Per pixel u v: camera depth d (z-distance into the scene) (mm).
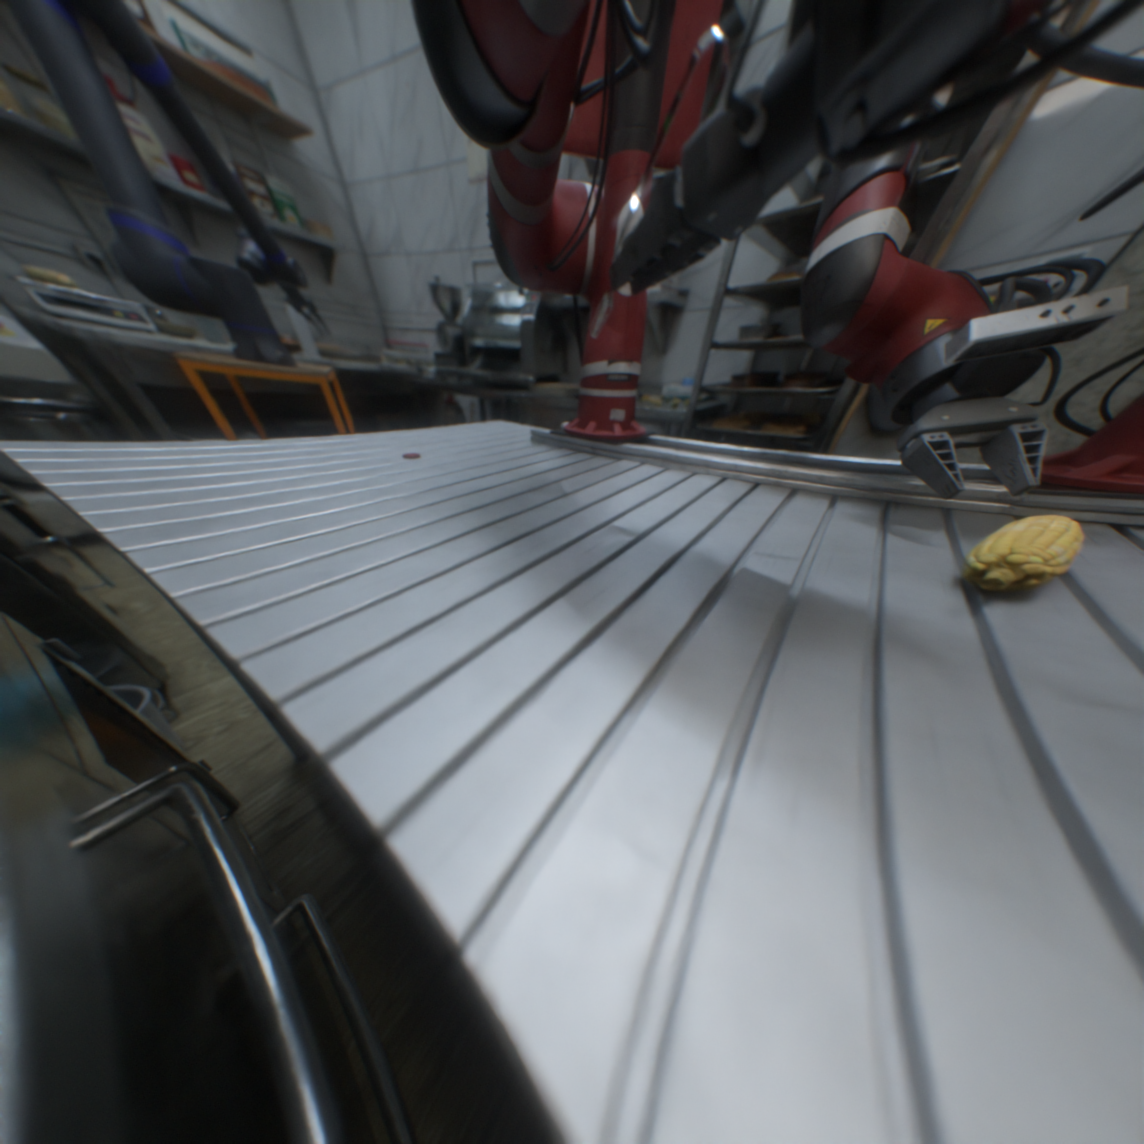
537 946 137
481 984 131
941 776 201
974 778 202
